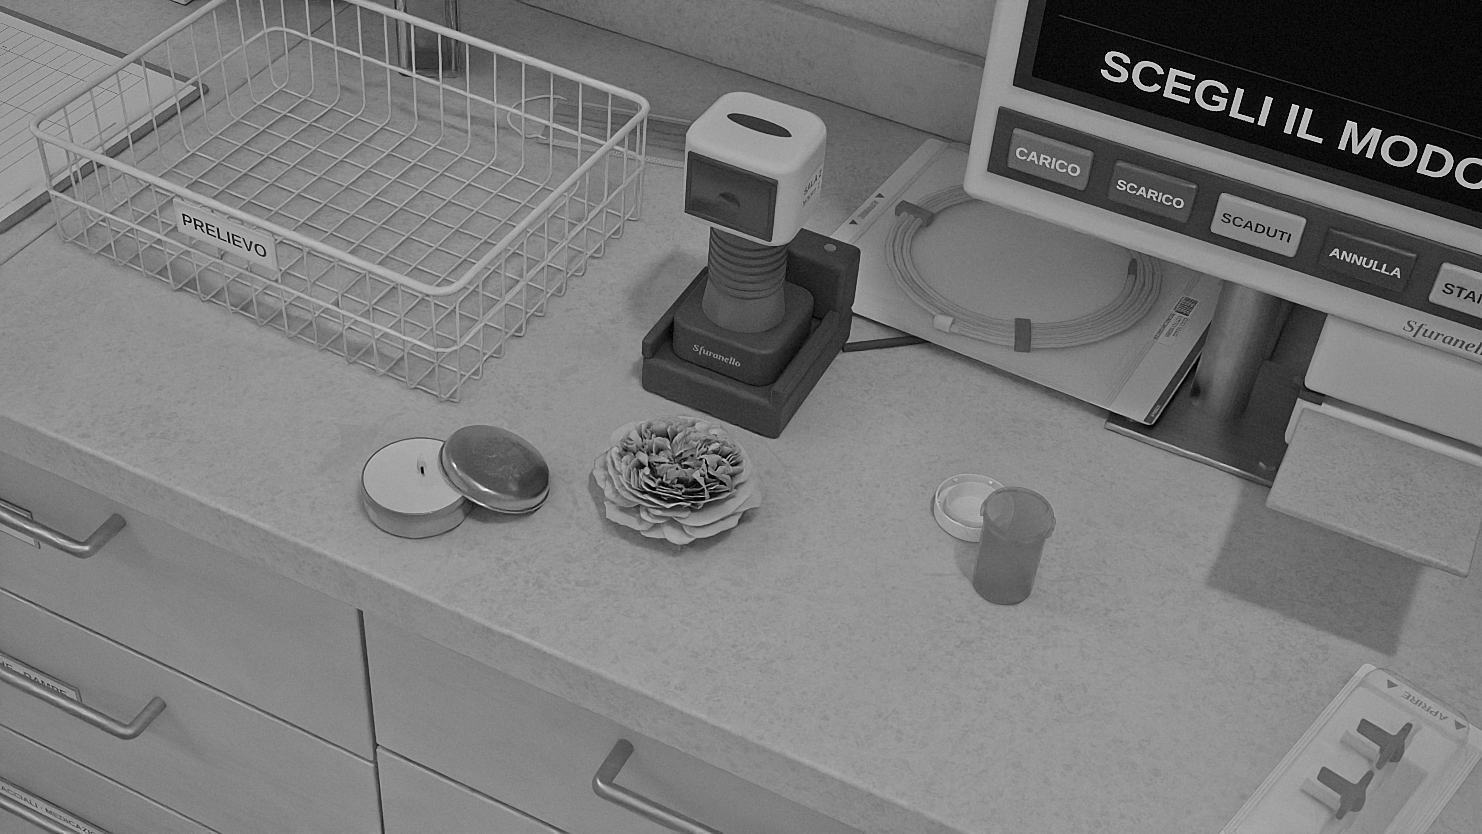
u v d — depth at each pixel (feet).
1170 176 3.353
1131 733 3.389
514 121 4.734
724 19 4.885
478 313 4.160
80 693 4.606
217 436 3.817
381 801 4.275
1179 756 3.356
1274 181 3.280
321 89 4.788
